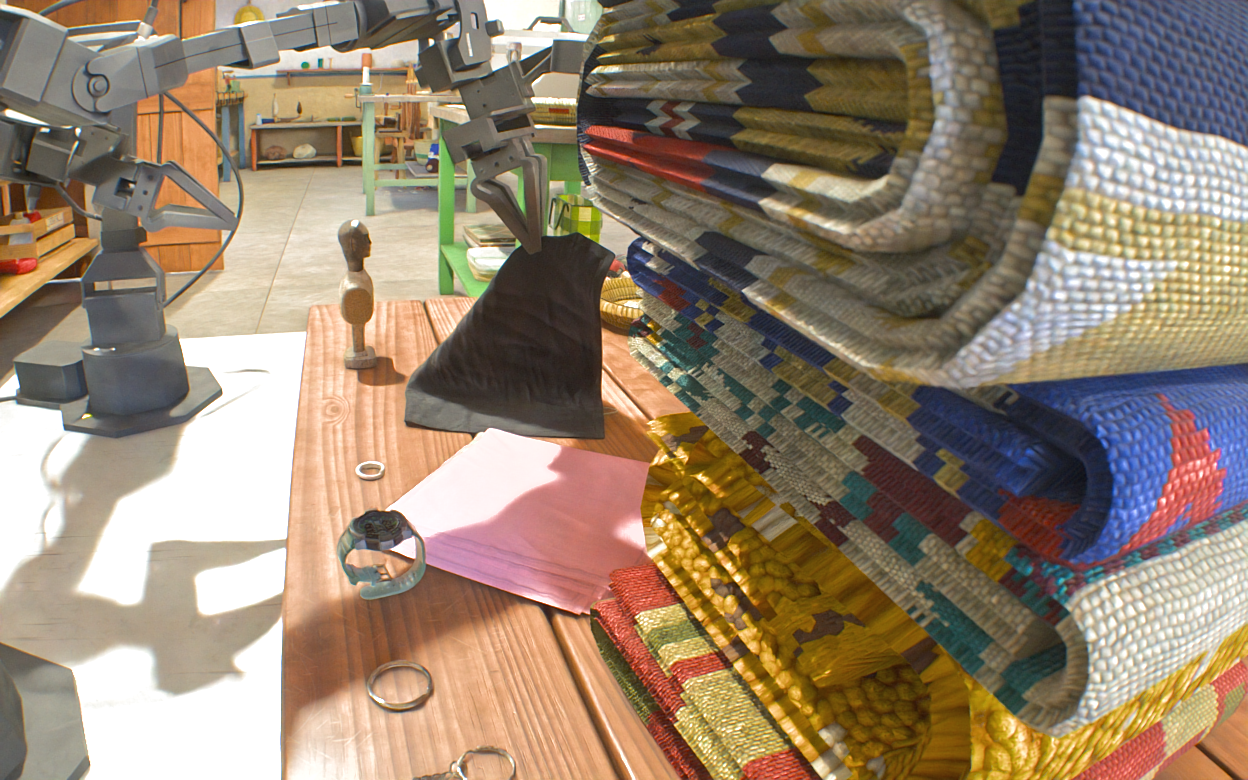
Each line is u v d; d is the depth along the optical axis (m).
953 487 0.172
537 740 0.318
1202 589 0.145
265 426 0.792
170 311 2.512
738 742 0.267
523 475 0.527
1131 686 0.135
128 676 0.427
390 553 0.441
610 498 0.506
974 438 0.164
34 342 2.140
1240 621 0.156
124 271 0.757
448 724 0.321
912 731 0.231
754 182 0.164
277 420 0.808
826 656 0.239
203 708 0.416
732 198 0.169
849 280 0.145
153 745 0.380
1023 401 0.156
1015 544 0.156
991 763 0.179
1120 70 0.082
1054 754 0.185
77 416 0.750
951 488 0.172
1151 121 0.085
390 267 3.240
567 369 0.670
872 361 0.134
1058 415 0.147
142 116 2.689
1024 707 0.149
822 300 0.149
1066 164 0.091
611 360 0.782
